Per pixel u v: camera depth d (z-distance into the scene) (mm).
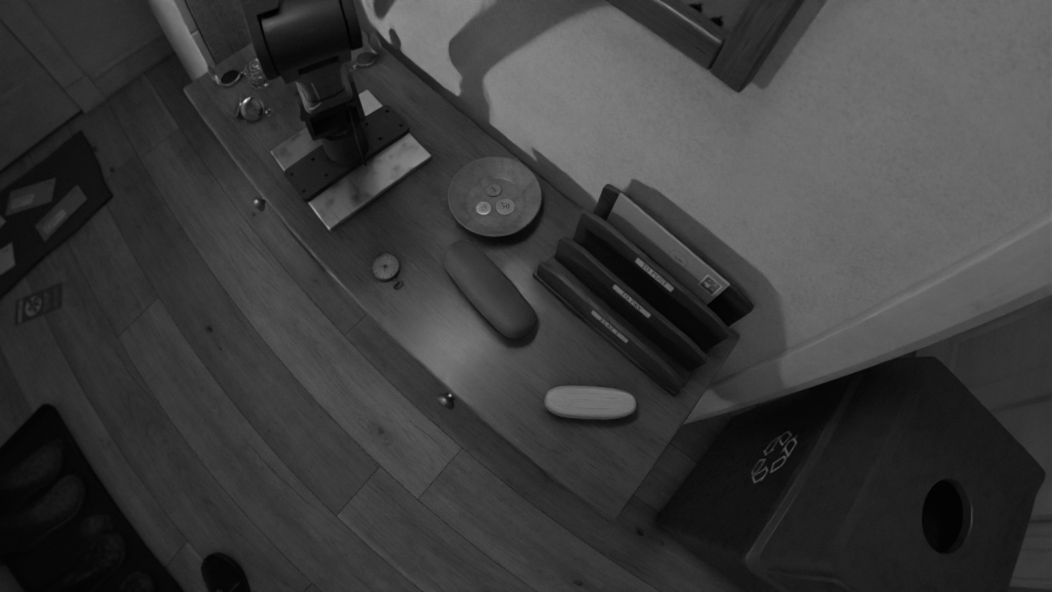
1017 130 308
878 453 682
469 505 1147
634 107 538
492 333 602
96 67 1074
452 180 644
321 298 1243
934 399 766
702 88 465
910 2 296
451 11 596
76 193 1000
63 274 905
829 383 1015
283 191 578
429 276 606
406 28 691
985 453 753
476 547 1101
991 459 752
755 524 776
